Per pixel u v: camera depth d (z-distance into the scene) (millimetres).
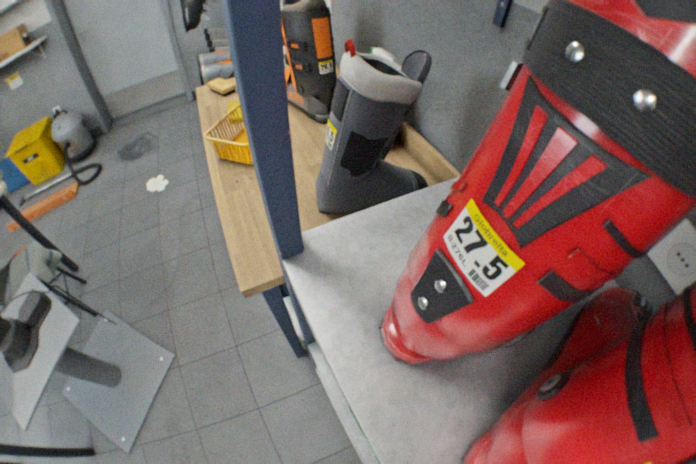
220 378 1068
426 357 235
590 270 96
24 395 439
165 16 1725
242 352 1148
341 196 531
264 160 207
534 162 99
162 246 1451
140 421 884
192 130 2142
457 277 149
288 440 937
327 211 578
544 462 108
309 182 641
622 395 86
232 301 1292
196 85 2373
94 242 1429
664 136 53
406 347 241
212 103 866
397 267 325
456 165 625
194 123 2208
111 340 1082
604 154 73
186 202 1656
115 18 1629
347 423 565
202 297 1290
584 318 228
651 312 180
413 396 239
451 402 234
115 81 2054
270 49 144
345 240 345
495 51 406
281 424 976
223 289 1326
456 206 153
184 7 991
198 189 1727
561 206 92
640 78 53
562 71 78
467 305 150
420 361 242
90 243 1422
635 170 66
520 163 104
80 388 905
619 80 60
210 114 821
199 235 1511
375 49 563
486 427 217
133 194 1686
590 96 71
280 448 914
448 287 155
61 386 890
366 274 318
